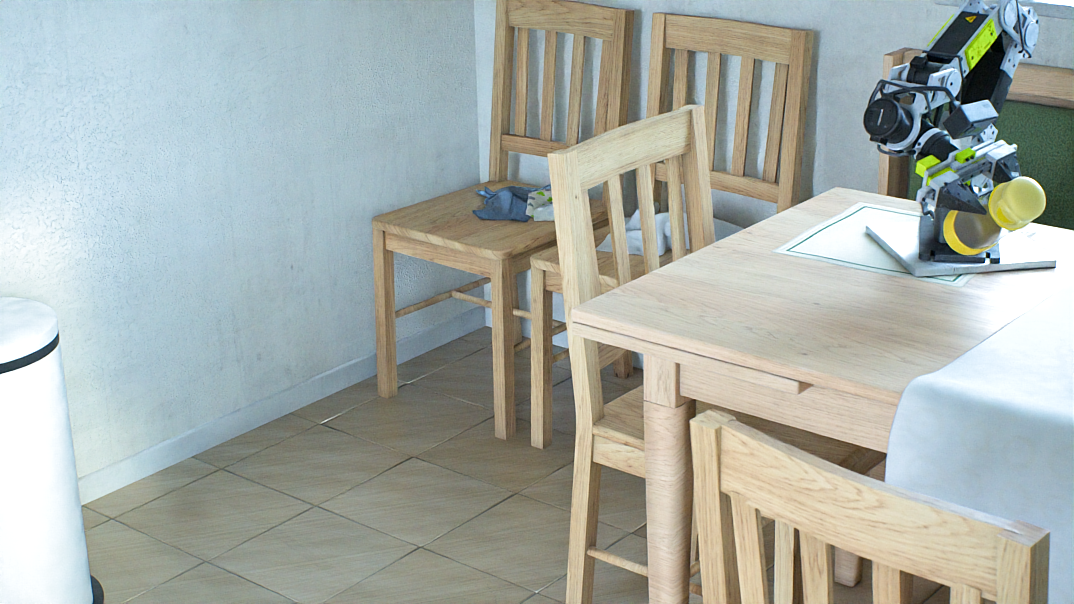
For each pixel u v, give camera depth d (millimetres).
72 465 3124
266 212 3936
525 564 3382
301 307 4086
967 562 1579
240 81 3796
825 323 2506
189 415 3874
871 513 1636
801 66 3698
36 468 3016
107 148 3548
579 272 2837
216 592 3302
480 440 3937
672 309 2576
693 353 2469
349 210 4148
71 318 3562
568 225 2813
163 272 3732
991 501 2169
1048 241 2839
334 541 3489
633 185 4187
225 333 3911
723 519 1814
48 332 3001
